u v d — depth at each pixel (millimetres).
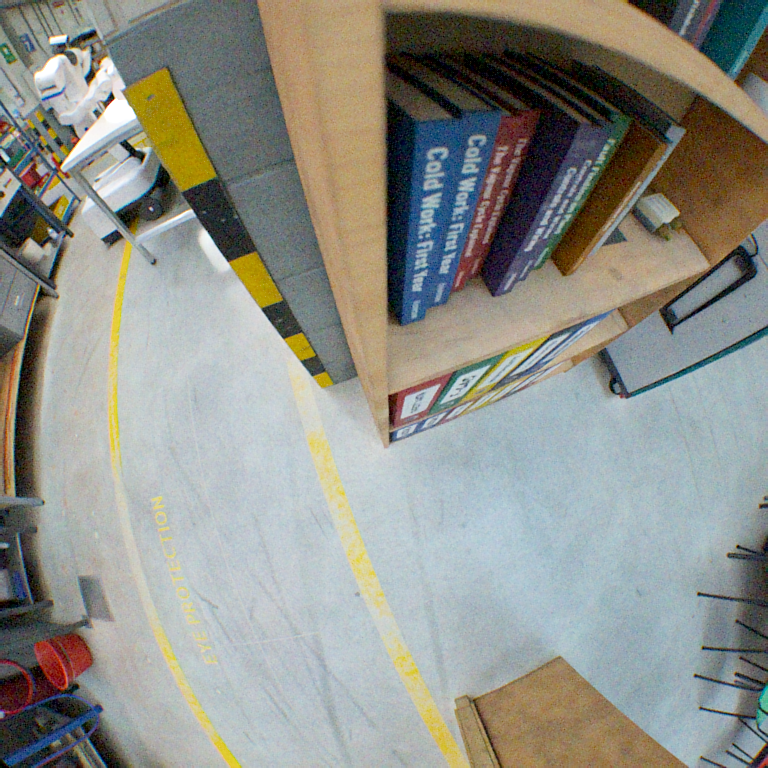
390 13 171
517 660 761
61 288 1393
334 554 934
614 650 723
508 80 176
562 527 952
